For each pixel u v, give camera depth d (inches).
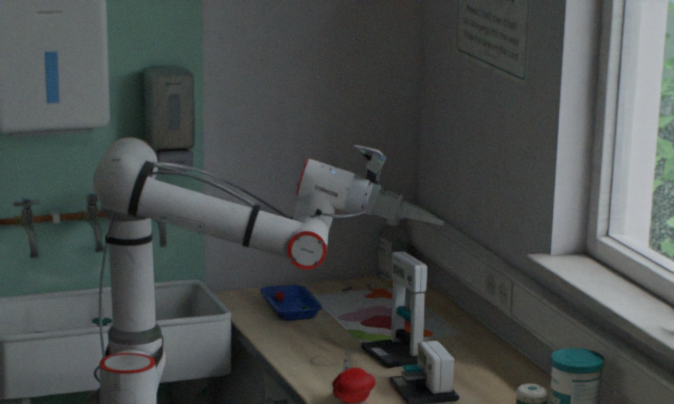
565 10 152.57
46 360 166.01
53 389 167.25
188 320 169.49
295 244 140.44
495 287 168.00
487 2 166.87
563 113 155.80
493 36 166.52
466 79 173.48
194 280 180.60
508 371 163.19
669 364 142.56
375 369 163.07
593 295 149.87
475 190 174.38
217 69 176.34
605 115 155.05
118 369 144.46
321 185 143.06
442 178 181.76
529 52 159.94
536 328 161.06
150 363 145.88
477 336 171.97
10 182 171.86
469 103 173.44
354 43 180.38
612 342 148.49
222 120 178.35
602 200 157.88
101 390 145.91
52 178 173.16
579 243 160.93
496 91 167.36
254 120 179.52
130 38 171.05
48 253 175.64
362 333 172.08
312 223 142.28
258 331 172.21
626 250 155.35
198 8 172.33
